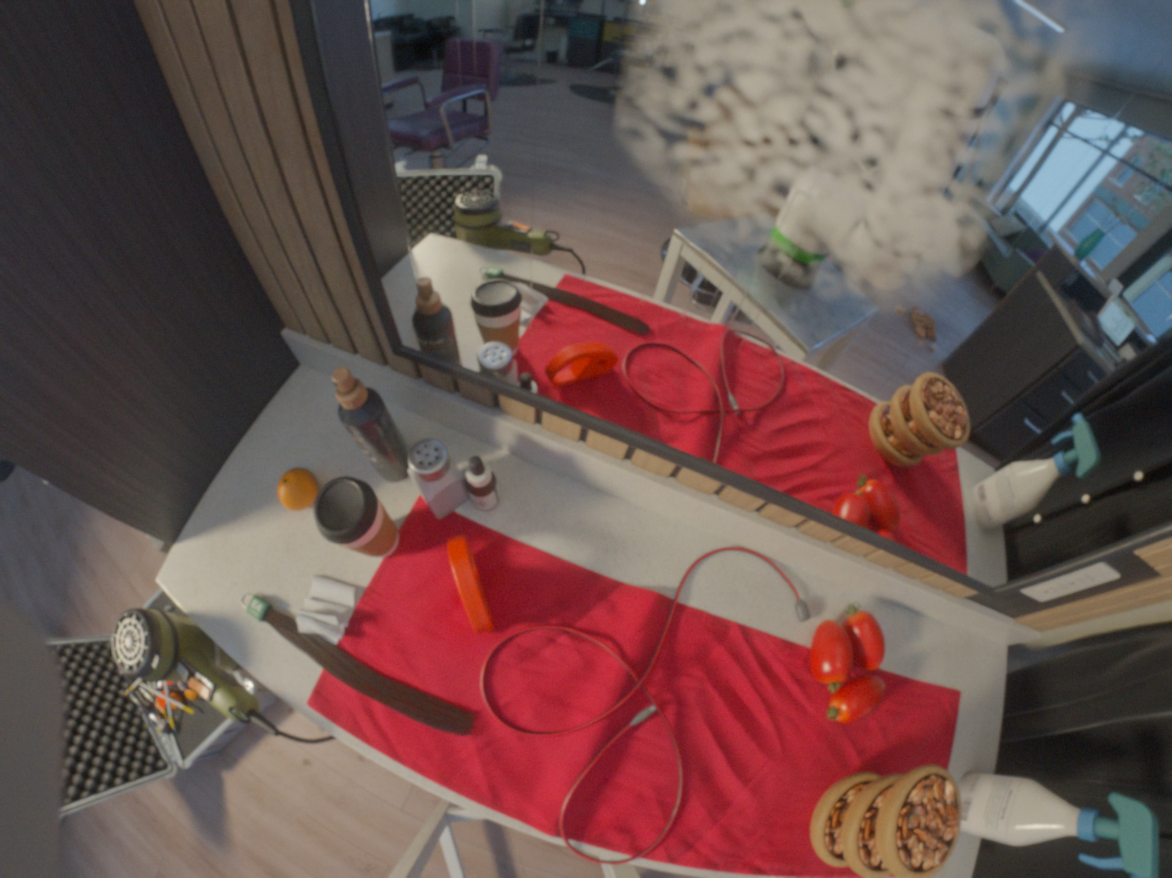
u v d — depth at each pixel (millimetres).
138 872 469
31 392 168
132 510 312
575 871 773
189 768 728
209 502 418
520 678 371
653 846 287
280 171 244
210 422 406
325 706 331
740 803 313
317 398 507
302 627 358
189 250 290
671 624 408
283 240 315
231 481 436
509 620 399
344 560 410
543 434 428
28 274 136
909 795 207
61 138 114
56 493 1049
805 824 295
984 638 401
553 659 383
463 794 307
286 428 481
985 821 217
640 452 393
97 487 260
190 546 387
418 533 434
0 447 145
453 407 448
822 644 369
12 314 133
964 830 240
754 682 381
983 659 384
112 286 220
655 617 403
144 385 295
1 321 125
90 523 1033
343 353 460
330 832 743
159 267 263
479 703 355
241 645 345
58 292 168
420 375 449
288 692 331
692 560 446
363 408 343
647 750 343
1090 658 263
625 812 309
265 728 288
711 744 347
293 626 362
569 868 777
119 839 505
